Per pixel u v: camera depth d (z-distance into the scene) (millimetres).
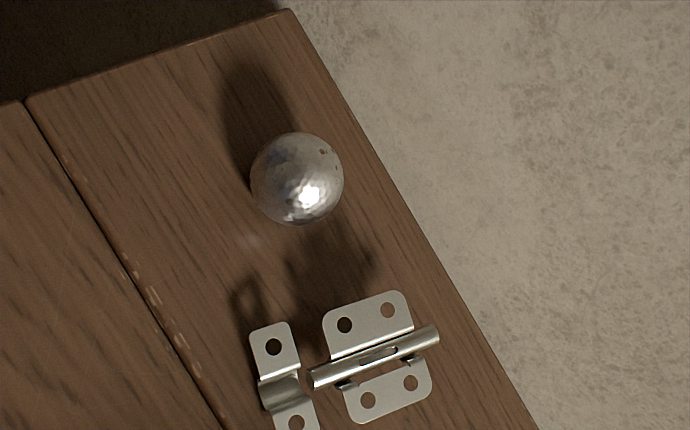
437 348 361
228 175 319
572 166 319
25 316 252
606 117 298
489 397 371
